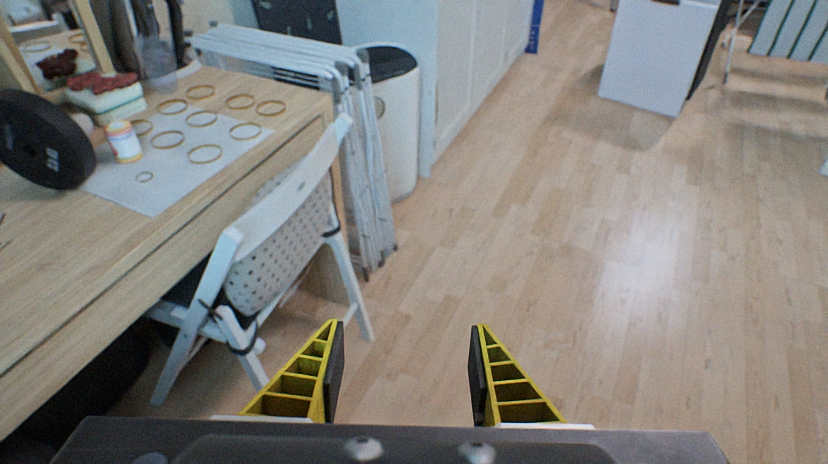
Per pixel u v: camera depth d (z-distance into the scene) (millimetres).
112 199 977
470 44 2342
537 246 2033
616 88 2898
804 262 1989
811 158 2536
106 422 111
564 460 83
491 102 2902
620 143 2607
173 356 1248
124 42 1296
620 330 1733
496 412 147
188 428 111
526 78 3138
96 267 847
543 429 116
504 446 88
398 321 1747
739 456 1414
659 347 1683
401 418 1485
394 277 1897
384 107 1881
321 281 1754
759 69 3303
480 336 180
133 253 879
